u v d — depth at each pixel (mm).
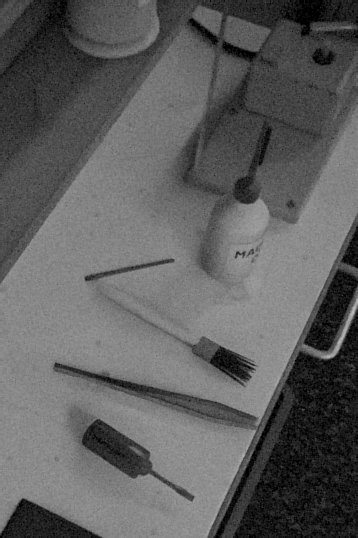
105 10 538
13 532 517
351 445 1488
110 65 564
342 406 1528
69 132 531
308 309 608
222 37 542
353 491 1443
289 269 626
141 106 712
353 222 651
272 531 1405
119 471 541
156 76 731
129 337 593
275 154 670
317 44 664
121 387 565
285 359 586
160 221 648
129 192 663
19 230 490
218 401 568
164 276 621
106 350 588
